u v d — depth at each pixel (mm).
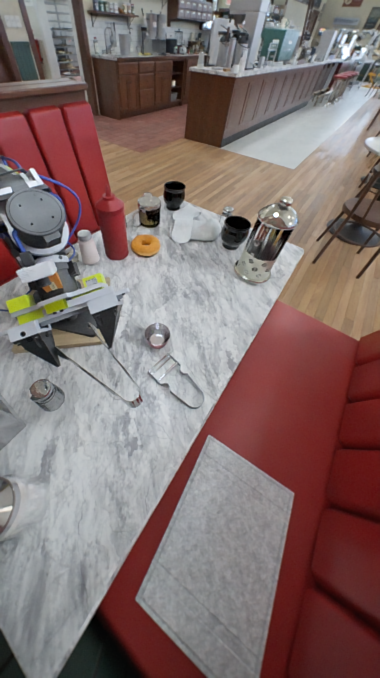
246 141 4086
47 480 384
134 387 489
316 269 1890
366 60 8457
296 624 470
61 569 322
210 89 3363
